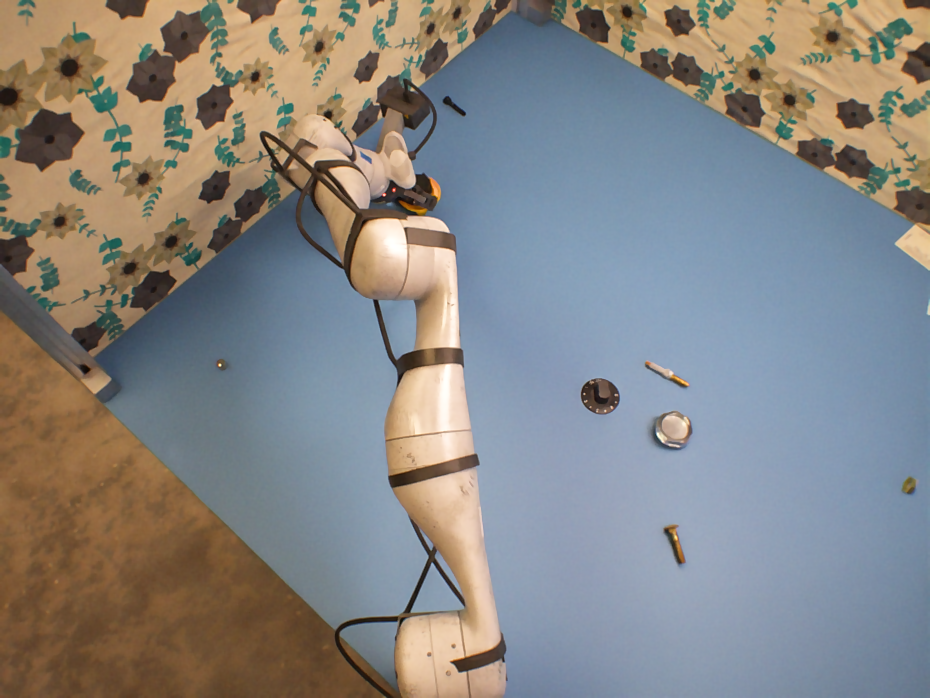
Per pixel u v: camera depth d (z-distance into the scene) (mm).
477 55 1525
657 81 1492
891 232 1323
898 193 1312
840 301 1258
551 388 1183
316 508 1095
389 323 1237
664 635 1015
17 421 1964
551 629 1018
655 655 1003
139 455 1922
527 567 1056
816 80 1267
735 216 1339
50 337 1062
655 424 1136
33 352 2058
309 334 1227
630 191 1364
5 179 890
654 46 1446
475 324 1236
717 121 1443
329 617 1025
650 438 1145
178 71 995
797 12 1206
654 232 1322
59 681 1677
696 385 1186
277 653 1705
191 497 1871
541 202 1352
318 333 1228
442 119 1444
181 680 1678
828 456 1132
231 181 1213
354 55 1265
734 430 1151
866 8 1129
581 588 1043
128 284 1168
